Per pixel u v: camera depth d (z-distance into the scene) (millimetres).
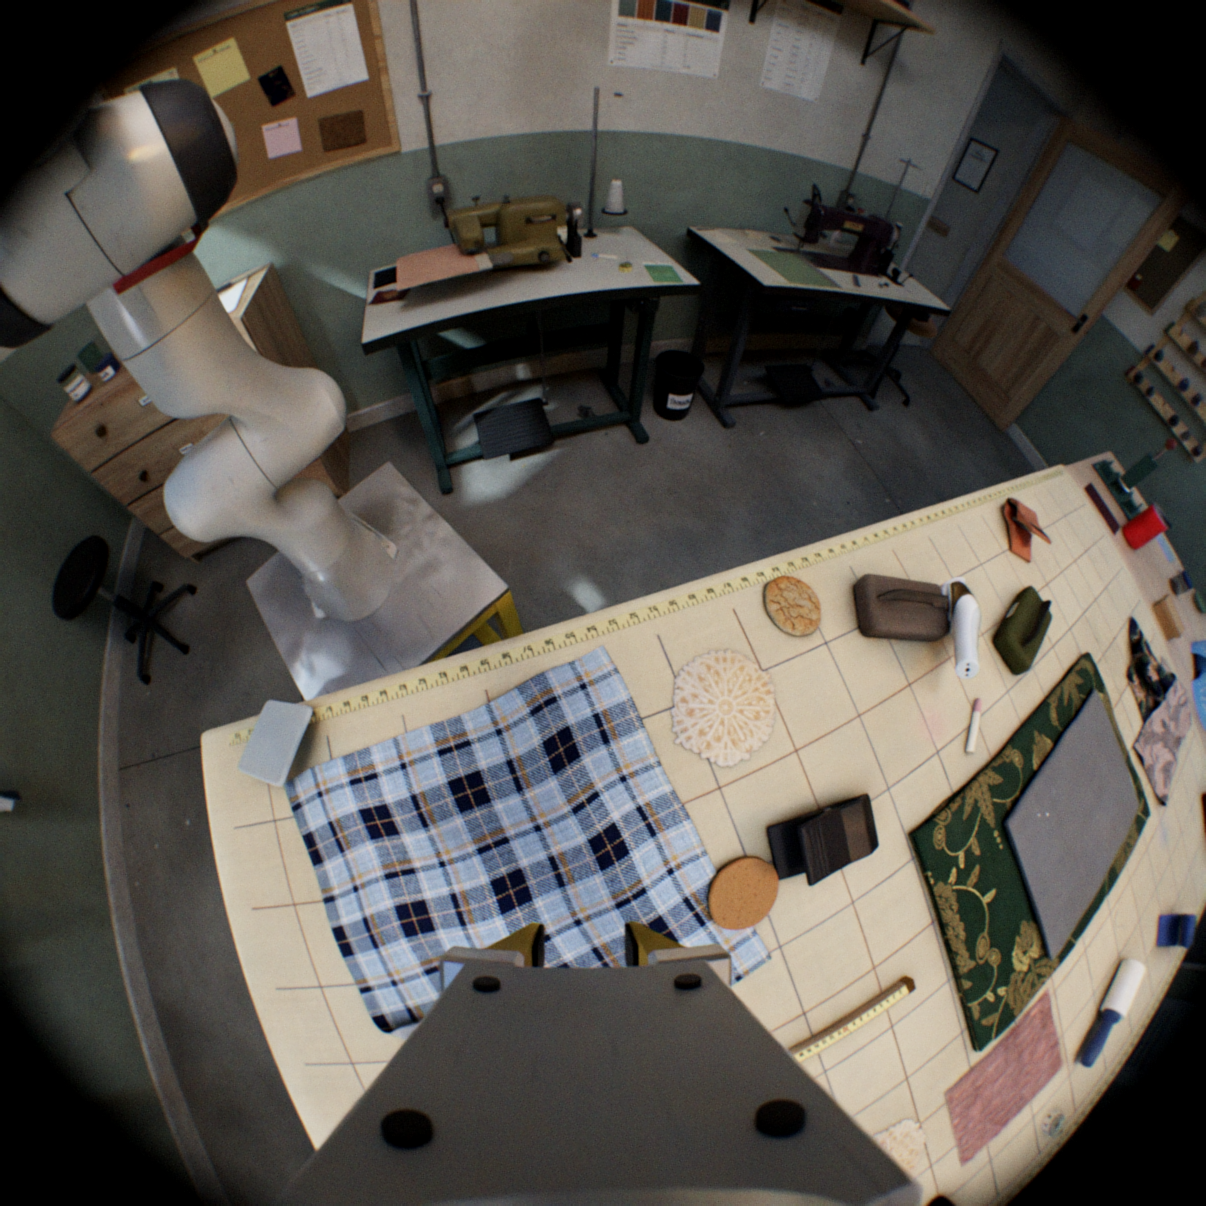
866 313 1814
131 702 1181
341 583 595
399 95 684
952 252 1995
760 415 1951
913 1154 208
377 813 409
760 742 463
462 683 478
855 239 1591
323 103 604
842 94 878
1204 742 464
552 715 465
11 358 550
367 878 376
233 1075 645
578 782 441
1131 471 719
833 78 817
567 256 1059
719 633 519
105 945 644
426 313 995
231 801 388
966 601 473
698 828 425
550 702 470
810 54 734
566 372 2000
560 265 1133
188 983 769
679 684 488
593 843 414
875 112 926
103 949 628
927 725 477
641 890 395
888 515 1754
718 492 1725
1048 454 1973
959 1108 230
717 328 1760
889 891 389
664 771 450
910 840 412
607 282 1086
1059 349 1534
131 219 102
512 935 129
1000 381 2067
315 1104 235
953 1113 228
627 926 149
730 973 90
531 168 1066
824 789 444
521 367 1885
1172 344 886
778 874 397
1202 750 437
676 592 539
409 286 892
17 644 694
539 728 462
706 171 1206
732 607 534
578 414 1851
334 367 1485
